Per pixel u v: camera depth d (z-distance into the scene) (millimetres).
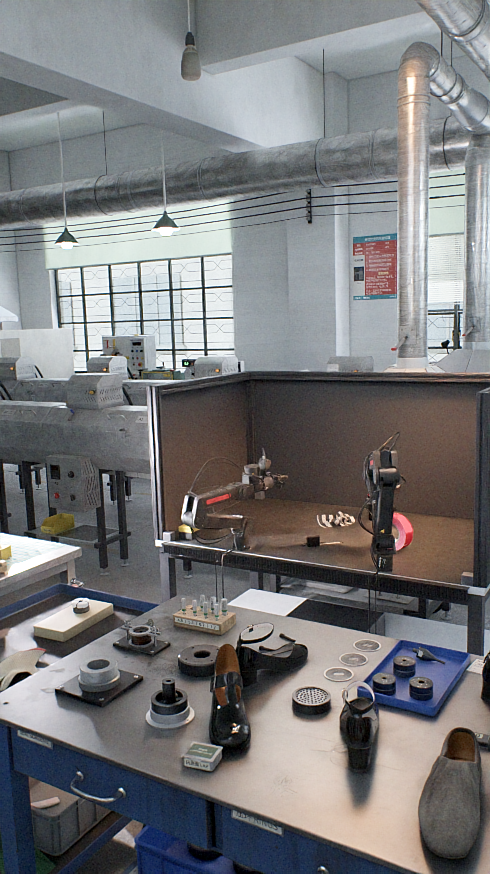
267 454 3865
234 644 1867
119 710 1566
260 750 1404
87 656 1826
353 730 1320
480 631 2571
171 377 8518
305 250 8425
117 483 5051
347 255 8522
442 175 7856
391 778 1306
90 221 10446
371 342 8578
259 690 1631
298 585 4173
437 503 3450
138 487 7599
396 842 1147
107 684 1633
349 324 8680
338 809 1229
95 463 4792
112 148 10095
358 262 8509
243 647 1626
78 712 1563
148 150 9793
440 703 1530
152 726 1497
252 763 1364
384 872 1153
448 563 2794
